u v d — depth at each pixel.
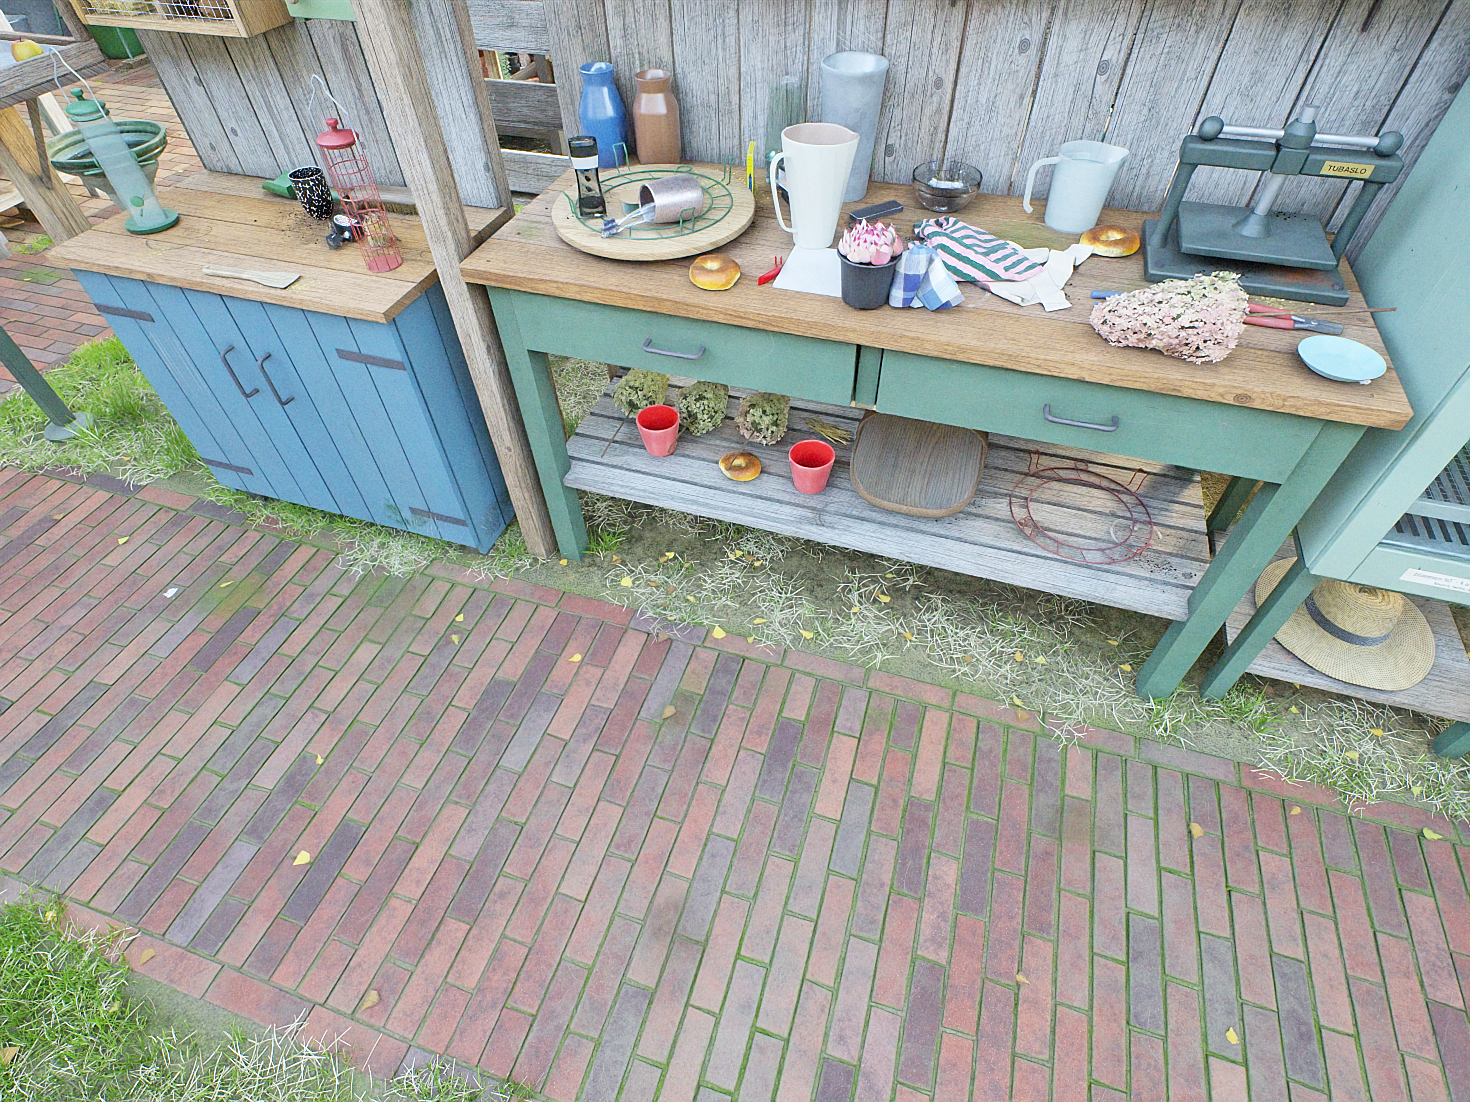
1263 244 1.330
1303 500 1.315
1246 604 1.814
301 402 1.835
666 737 1.757
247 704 1.835
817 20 1.524
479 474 1.984
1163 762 1.697
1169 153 1.499
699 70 1.658
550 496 1.958
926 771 1.690
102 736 1.785
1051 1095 1.296
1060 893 1.514
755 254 1.481
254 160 1.939
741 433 1.980
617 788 1.676
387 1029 1.376
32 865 1.584
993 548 1.749
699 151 1.782
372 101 1.721
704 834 1.604
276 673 1.894
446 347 1.746
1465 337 1.124
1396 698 1.637
